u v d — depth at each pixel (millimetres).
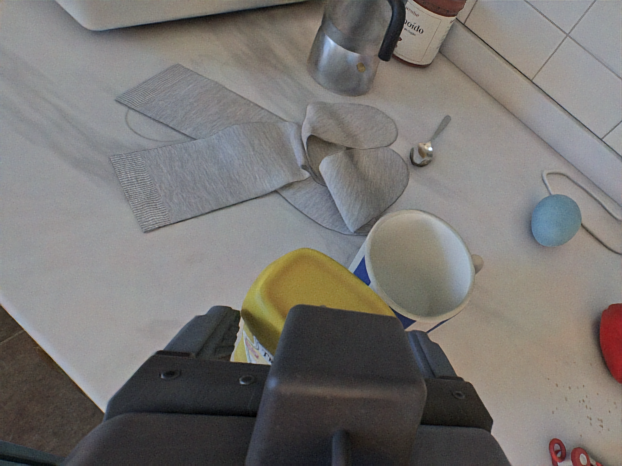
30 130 274
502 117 610
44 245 238
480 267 307
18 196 247
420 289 329
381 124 456
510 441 300
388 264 332
